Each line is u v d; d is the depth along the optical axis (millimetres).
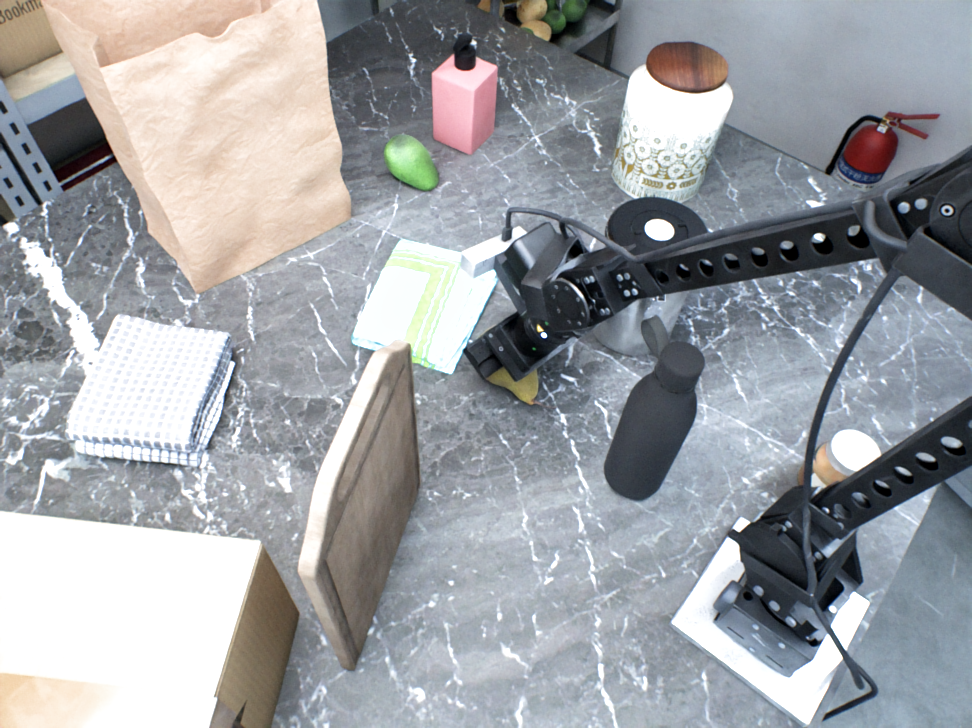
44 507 860
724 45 2457
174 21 934
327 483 534
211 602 608
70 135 1723
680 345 724
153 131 840
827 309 1084
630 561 851
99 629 593
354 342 1007
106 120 923
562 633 802
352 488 594
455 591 823
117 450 874
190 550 633
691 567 850
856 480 583
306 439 925
